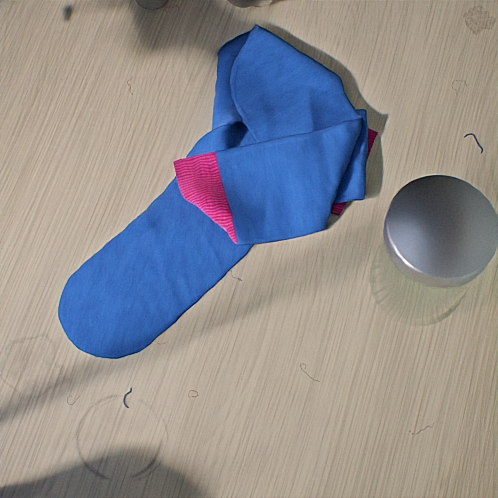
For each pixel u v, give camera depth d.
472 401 0.723
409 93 0.830
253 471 0.701
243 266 0.764
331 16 0.861
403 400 0.723
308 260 0.767
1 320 0.744
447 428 0.715
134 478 0.698
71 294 0.751
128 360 0.733
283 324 0.746
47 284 0.757
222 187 0.784
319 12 0.862
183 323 0.745
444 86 0.833
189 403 0.720
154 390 0.724
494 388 0.727
